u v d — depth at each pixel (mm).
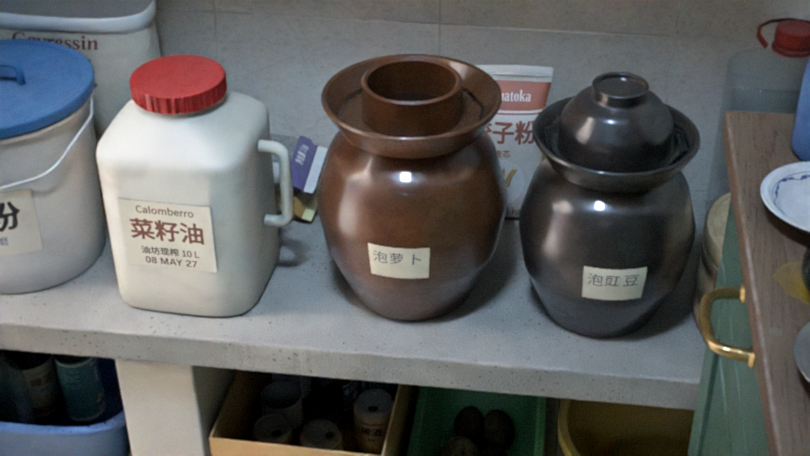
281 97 1871
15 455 1865
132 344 1620
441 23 1767
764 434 1027
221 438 1730
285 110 1883
